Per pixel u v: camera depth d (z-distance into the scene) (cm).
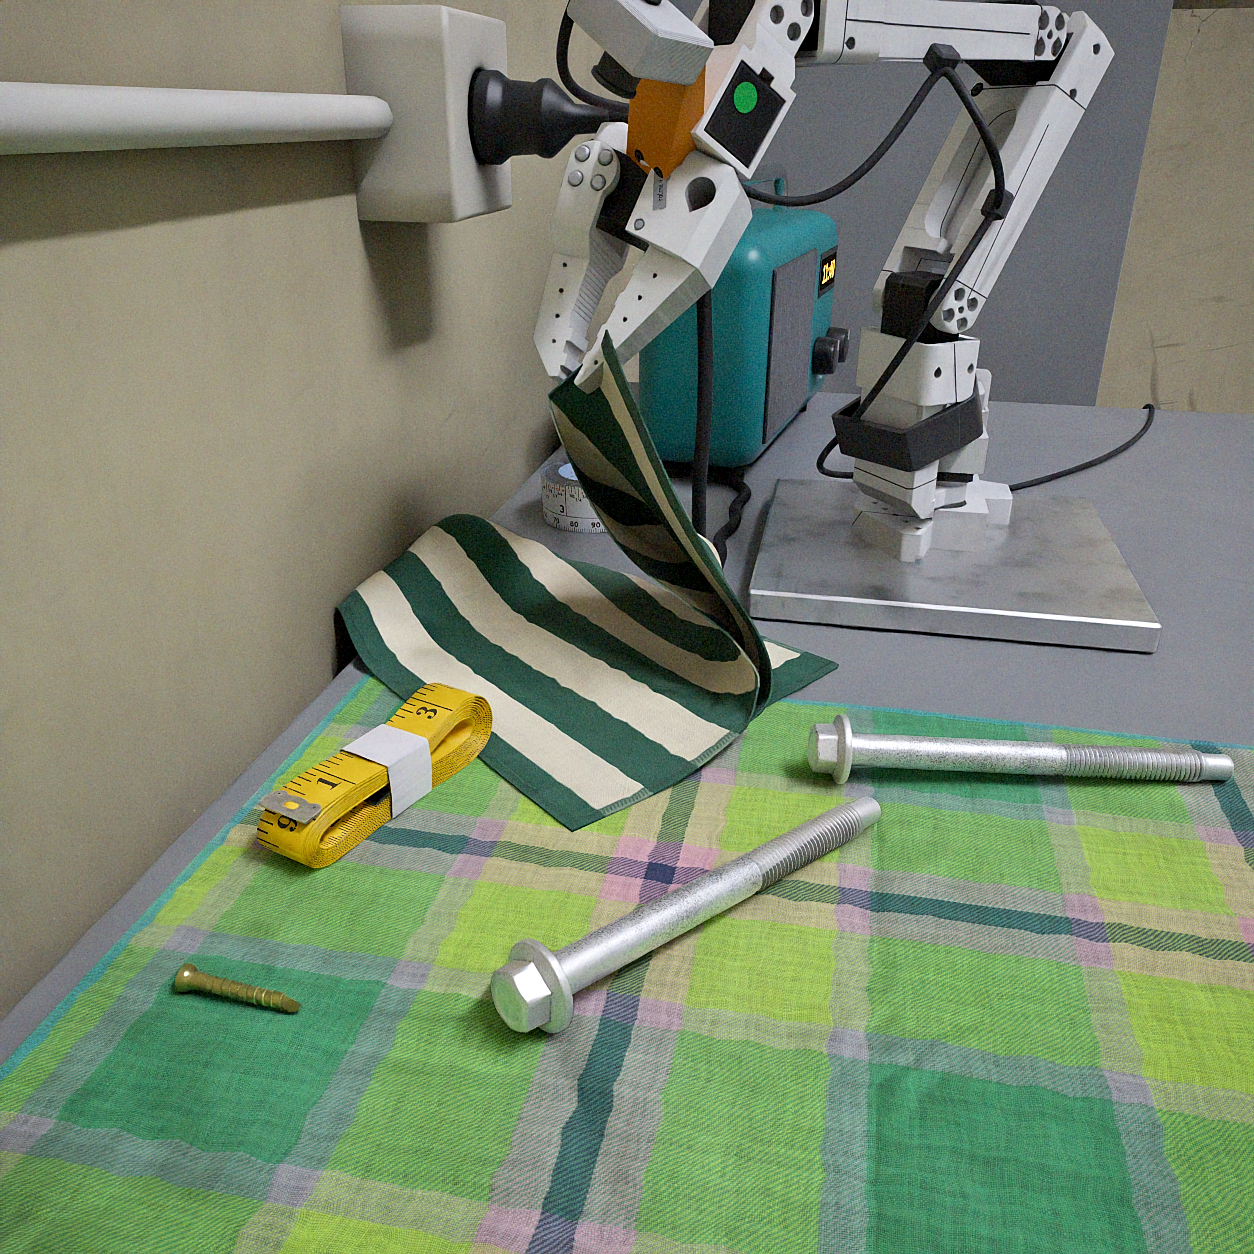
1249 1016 30.6
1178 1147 26.7
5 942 31.7
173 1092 27.9
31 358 30.6
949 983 31.5
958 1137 26.8
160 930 33.3
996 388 114.7
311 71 44.0
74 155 31.5
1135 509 70.0
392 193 48.3
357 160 48.1
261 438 42.8
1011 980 31.7
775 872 34.5
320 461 47.7
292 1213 24.9
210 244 38.3
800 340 78.1
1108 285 108.7
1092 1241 24.5
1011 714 46.0
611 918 34.0
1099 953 32.8
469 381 65.1
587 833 37.9
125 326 34.3
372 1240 24.3
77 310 32.2
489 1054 29.0
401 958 32.3
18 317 30.0
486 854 36.8
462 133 47.8
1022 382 113.9
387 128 47.0
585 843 37.4
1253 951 33.0
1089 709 46.4
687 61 37.3
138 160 34.2
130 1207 25.0
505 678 47.9
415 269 55.8
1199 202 185.3
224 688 41.9
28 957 32.7
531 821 38.6
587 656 48.7
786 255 71.5
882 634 52.9
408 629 51.1
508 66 66.7
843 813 37.0
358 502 51.8
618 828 38.2
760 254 67.1
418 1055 29.0
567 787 40.3
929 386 52.4
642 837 37.8
